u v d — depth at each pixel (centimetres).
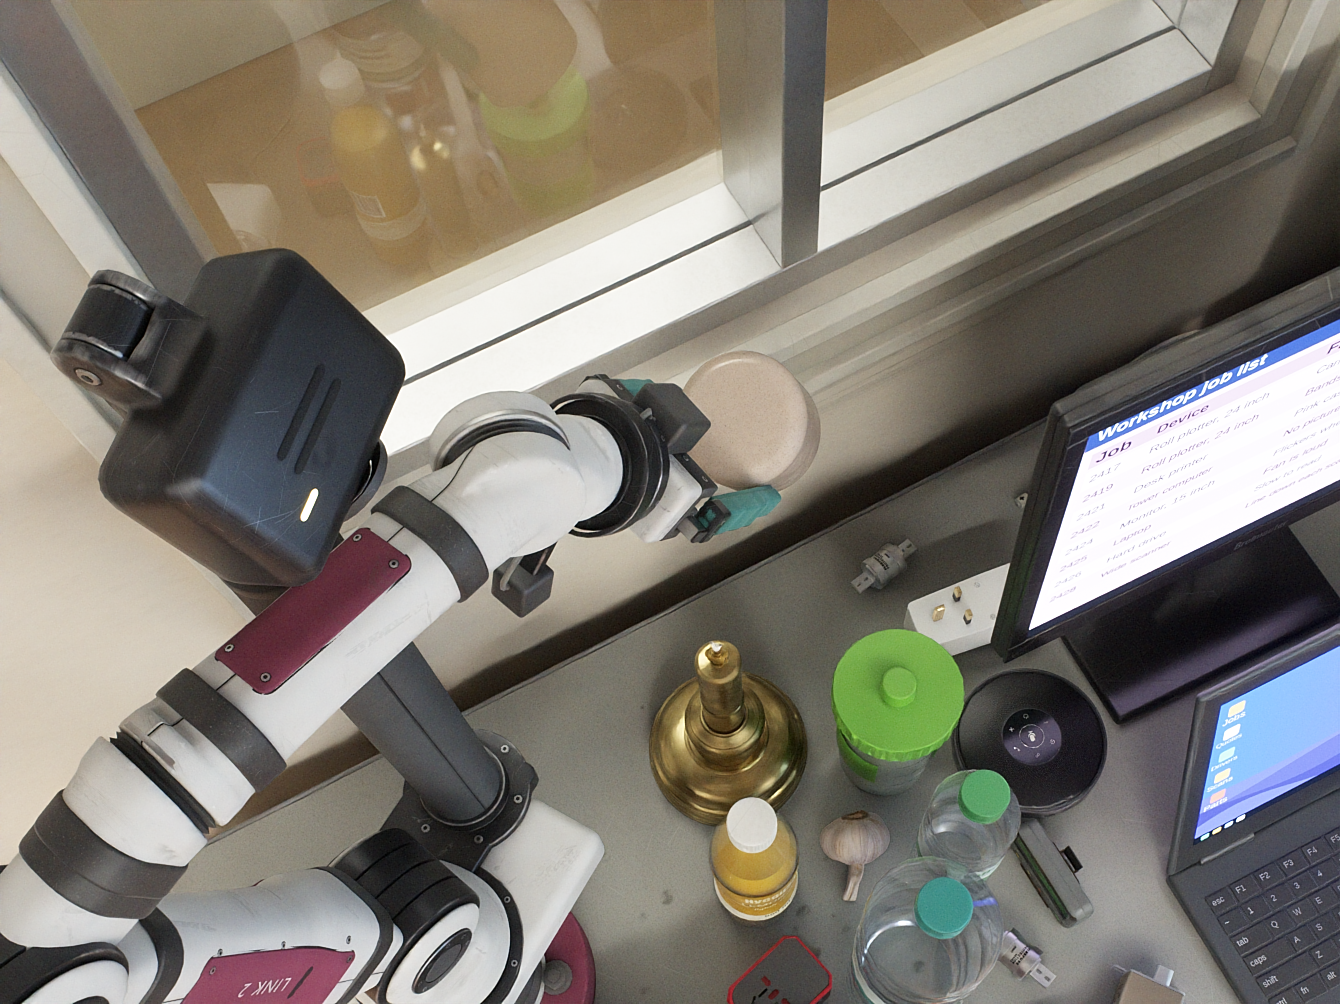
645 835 111.2
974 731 110.0
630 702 115.5
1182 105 102.7
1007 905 108.2
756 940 107.8
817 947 107.5
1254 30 98.8
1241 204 117.1
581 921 108.8
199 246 69.1
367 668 54.0
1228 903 106.0
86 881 48.6
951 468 122.9
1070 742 109.1
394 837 79.4
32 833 49.3
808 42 77.2
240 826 112.7
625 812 112.0
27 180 55.5
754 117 85.9
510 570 67.3
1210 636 114.6
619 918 108.8
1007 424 132.3
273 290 44.1
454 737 79.7
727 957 107.4
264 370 43.7
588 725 114.9
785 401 78.0
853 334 100.6
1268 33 97.6
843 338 100.4
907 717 97.9
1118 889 108.5
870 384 111.2
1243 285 132.2
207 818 50.7
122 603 86.3
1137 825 110.3
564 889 91.1
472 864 91.0
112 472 43.0
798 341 96.2
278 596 56.8
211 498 42.4
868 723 97.8
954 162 97.8
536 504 56.9
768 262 95.2
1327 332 77.6
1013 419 132.0
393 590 53.8
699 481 69.1
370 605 53.3
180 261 68.2
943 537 120.3
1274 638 114.3
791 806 111.7
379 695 68.9
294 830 112.3
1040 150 98.3
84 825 48.7
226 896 63.1
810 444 82.1
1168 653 114.1
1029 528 83.6
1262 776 100.5
